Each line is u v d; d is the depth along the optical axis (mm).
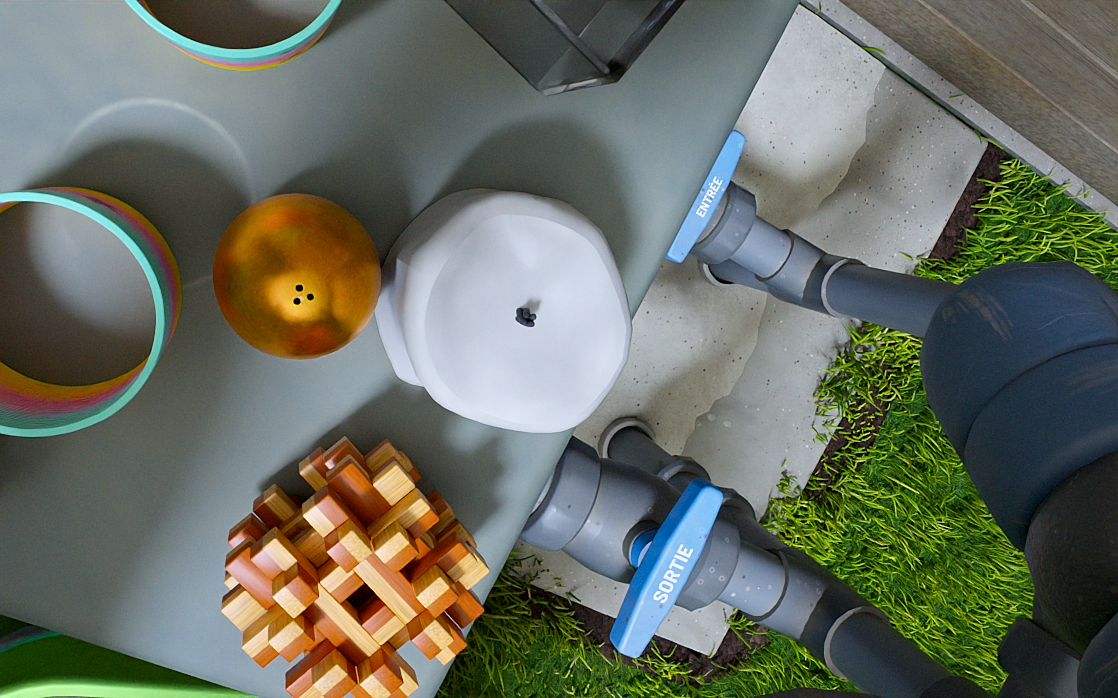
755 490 1242
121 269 314
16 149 299
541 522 637
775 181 1164
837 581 743
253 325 271
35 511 320
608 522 649
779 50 1136
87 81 301
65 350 314
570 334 289
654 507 662
